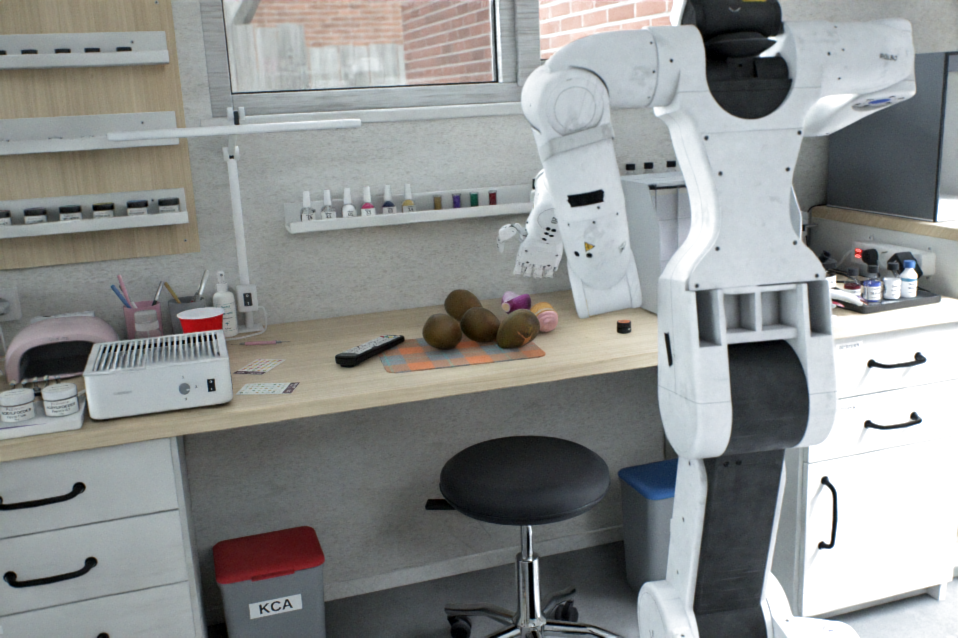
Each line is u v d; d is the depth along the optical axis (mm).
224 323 2133
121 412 1597
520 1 2330
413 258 2341
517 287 2447
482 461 1972
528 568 2002
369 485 2435
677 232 2273
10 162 2000
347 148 2231
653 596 1445
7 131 1975
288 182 2204
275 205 2206
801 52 1200
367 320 2243
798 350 1245
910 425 2084
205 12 2129
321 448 2371
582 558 2615
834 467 2099
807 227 2498
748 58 1222
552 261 1720
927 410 2150
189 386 1616
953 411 2176
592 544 2678
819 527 2123
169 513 1644
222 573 1972
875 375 2080
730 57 1218
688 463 1346
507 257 2420
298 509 2387
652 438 2680
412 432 2441
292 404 1654
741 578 1391
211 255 2184
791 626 1394
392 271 2331
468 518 2547
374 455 2421
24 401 1608
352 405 1689
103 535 1616
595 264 1245
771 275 1228
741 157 1203
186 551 1689
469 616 2352
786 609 1424
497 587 2483
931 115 2244
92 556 1618
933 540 2245
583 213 1204
